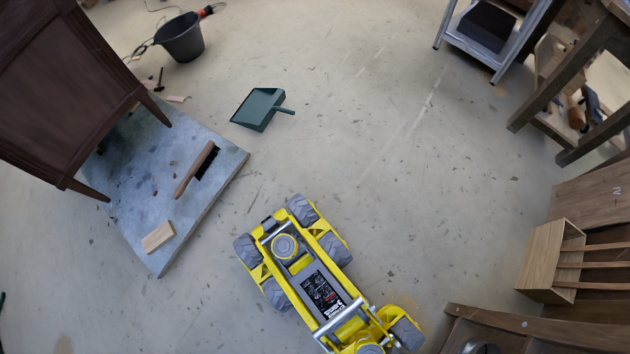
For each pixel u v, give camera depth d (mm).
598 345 150
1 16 220
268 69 1250
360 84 1160
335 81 1177
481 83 1148
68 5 374
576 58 518
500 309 671
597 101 900
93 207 950
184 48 1228
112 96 684
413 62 1226
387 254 810
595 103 892
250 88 1194
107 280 789
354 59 1248
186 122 1040
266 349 686
